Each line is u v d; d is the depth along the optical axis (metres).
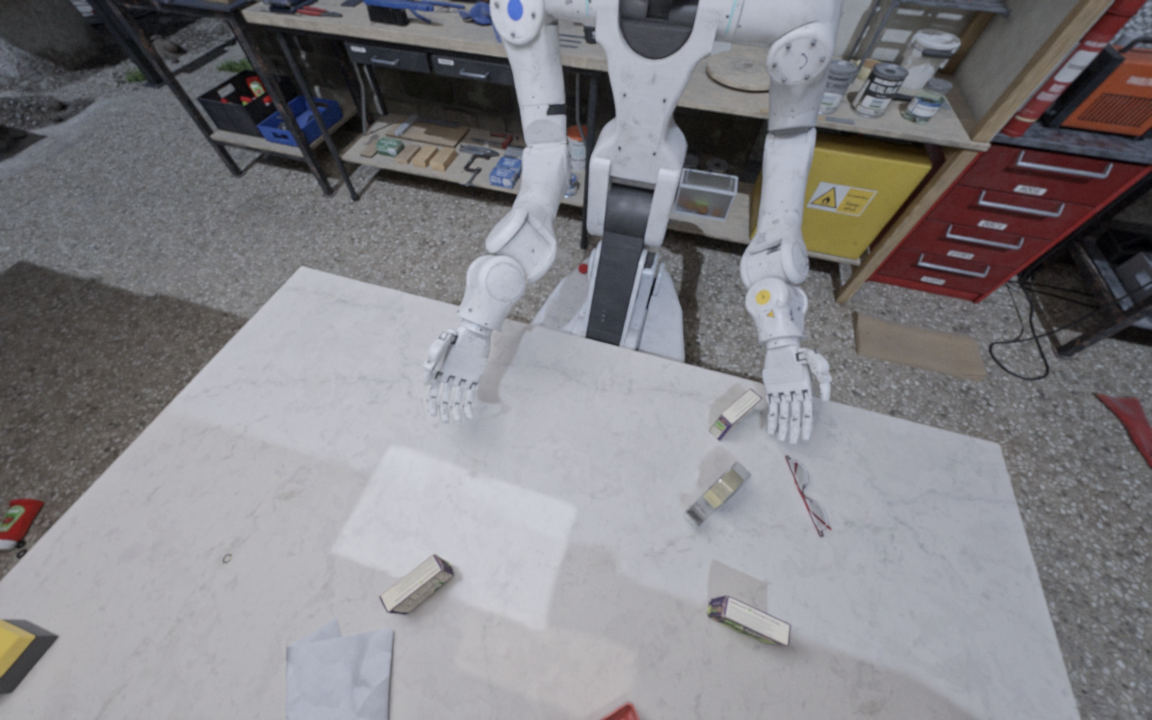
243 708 0.541
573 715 0.539
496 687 0.554
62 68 3.132
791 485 0.709
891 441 0.755
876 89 1.284
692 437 0.757
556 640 0.584
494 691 0.552
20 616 0.597
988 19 1.390
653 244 1.027
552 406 0.791
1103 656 1.163
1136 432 1.525
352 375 0.828
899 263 1.850
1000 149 1.411
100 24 3.729
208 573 0.629
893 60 1.576
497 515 0.679
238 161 2.526
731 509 0.686
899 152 1.451
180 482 0.706
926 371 1.694
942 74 1.531
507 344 0.873
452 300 1.900
